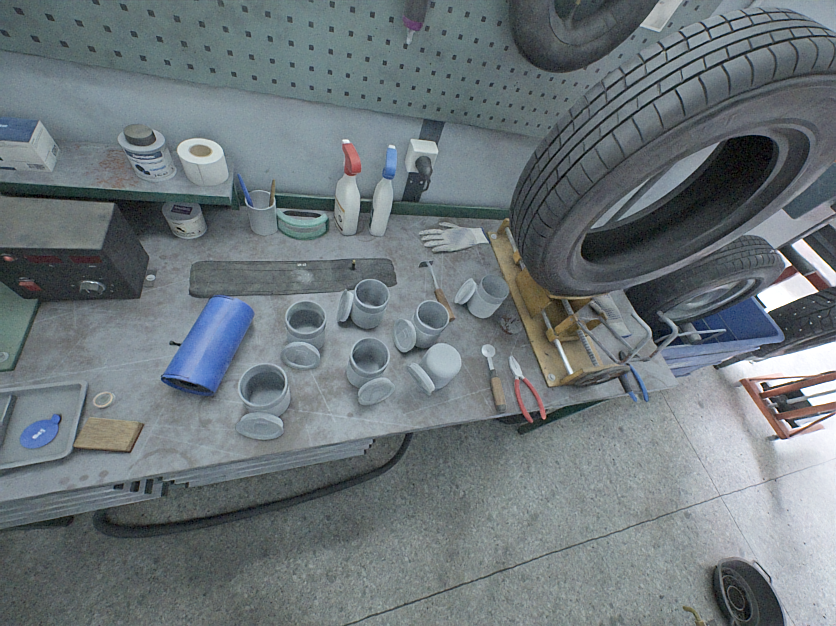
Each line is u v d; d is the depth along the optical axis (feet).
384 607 4.157
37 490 1.812
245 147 2.749
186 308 2.518
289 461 2.623
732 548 5.761
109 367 2.191
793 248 2.868
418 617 4.194
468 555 4.675
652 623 4.851
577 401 3.013
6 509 1.954
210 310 2.262
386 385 2.425
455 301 3.175
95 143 2.455
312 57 2.269
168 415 2.138
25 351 2.119
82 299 2.346
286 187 3.150
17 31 1.897
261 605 3.884
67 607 3.512
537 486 5.422
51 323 2.236
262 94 2.443
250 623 3.788
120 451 1.966
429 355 2.449
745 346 5.092
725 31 1.577
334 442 2.311
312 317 2.574
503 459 5.503
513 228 2.543
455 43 2.372
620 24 2.183
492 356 3.019
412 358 2.798
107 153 2.438
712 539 5.748
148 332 2.362
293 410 2.346
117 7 1.890
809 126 1.728
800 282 11.228
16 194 2.633
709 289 4.379
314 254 3.083
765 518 6.233
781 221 5.719
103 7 1.880
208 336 2.162
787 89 1.508
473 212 3.859
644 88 1.645
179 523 4.005
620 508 5.600
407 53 2.363
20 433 1.903
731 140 2.379
